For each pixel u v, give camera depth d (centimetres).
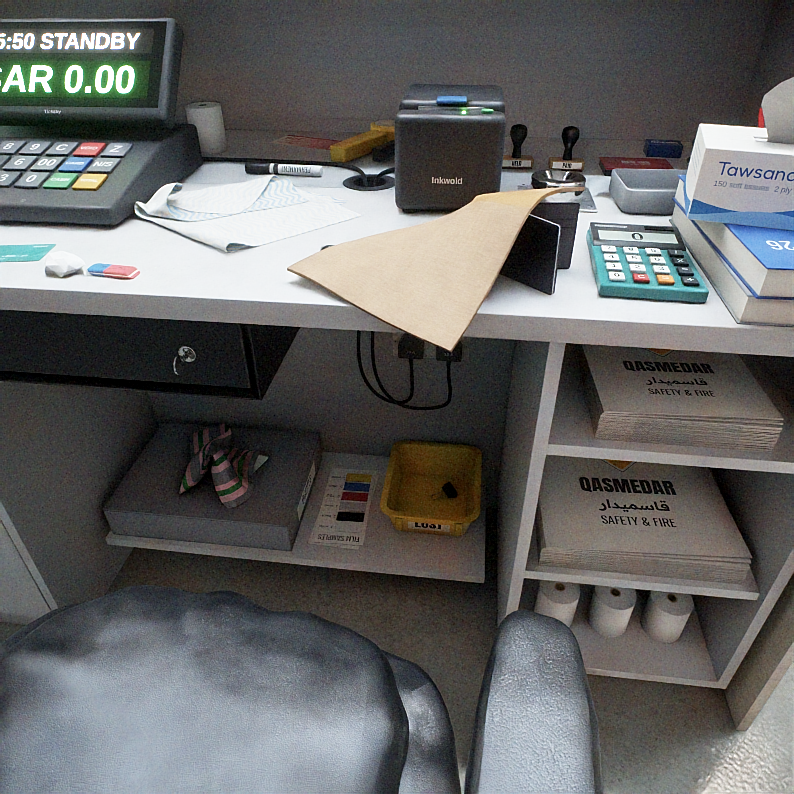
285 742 50.7
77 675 55.5
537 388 76.3
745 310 59.6
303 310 64.9
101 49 90.8
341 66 120.3
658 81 114.8
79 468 113.3
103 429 120.1
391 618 119.9
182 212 86.4
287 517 113.3
